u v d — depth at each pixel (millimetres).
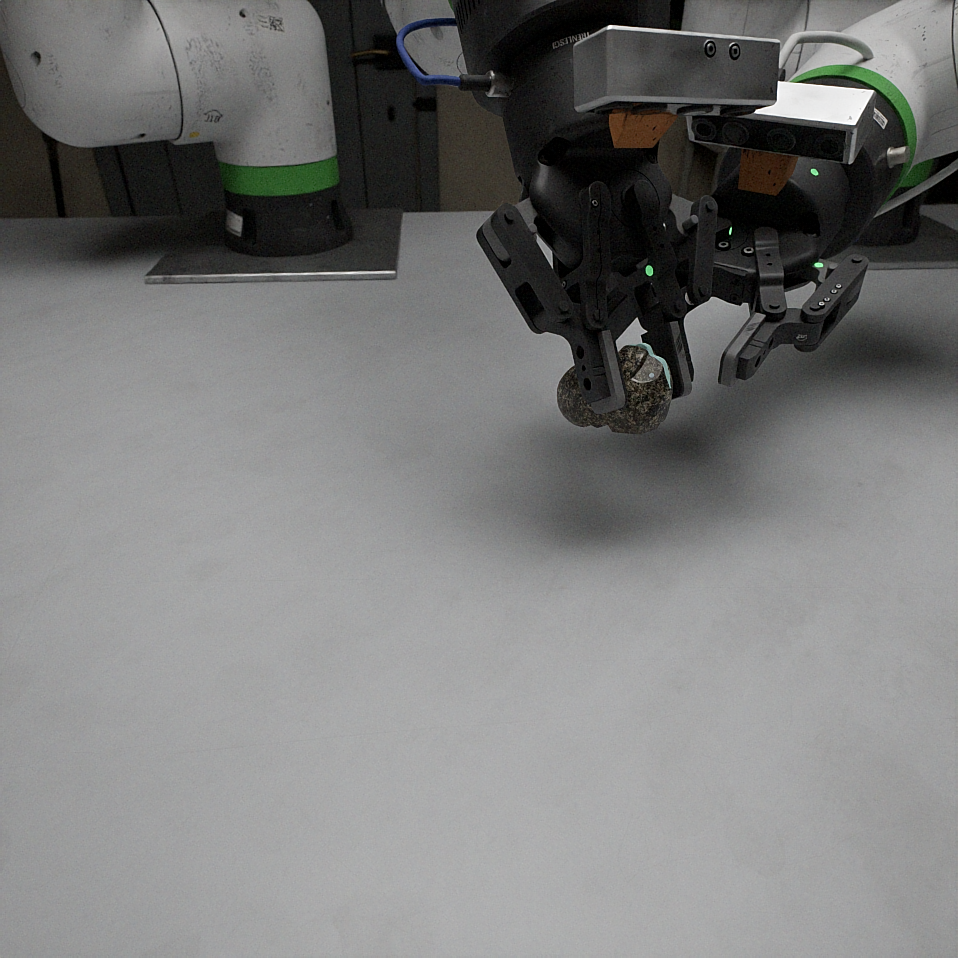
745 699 313
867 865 254
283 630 347
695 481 452
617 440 493
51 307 699
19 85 630
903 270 791
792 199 394
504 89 334
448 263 811
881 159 411
